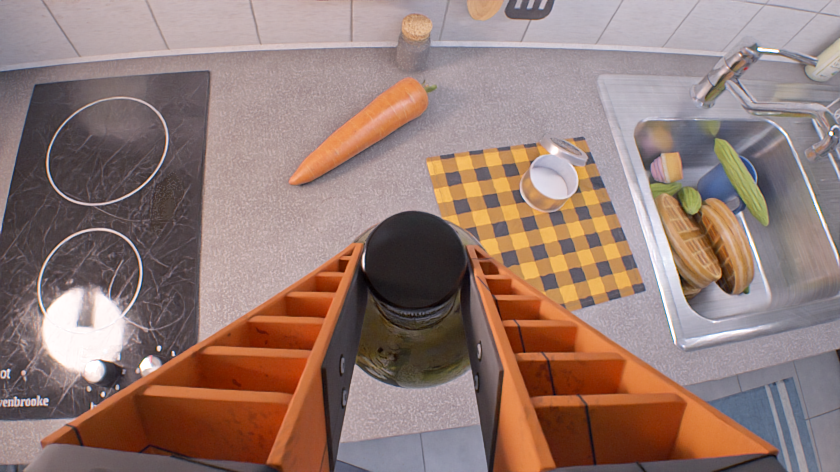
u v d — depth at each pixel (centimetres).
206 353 8.6
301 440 7.0
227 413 7.4
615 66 83.5
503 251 66.6
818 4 76.9
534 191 66.9
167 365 8.0
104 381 51.4
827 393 162.1
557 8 74.7
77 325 54.6
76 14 61.4
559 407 7.4
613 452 7.7
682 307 67.0
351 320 12.0
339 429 10.1
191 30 68.7
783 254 86.0
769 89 87.8
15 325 53.3
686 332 65.6
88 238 58.8
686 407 7.4
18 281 55.3
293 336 10.1
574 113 77.9
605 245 69.2
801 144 84.3
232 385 8.9
